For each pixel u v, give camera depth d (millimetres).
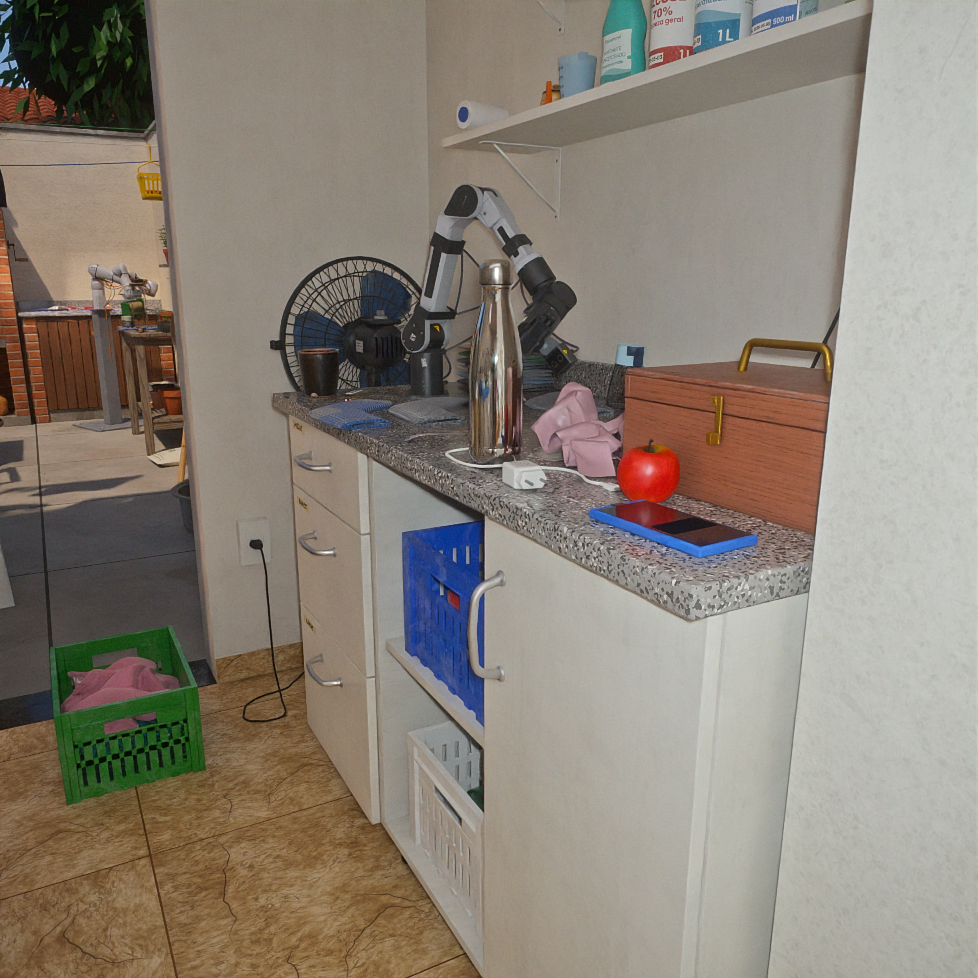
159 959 1429
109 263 7162
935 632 608
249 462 2305
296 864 1661
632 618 784
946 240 565
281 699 2265
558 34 1730
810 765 729
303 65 2137
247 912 1535
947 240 565
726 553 740
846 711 687
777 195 1288
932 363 585
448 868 1435
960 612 589
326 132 2202
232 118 2087
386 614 1504
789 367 1003
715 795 745
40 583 3192
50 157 6785
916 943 654
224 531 2316
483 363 1030
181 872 1639
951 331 570
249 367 2246
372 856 1684
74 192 6920
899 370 608
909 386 602
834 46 1008
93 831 1760
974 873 603
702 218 1435
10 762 2011
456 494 1025
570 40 1703
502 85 1954
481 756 1588
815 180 1224
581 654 871
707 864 762
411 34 2249
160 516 4094
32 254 6879
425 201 2374
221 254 2147
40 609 2941
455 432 1323
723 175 1381
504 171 1993
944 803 618
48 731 2148
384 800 1595
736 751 745
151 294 6371
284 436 2335
